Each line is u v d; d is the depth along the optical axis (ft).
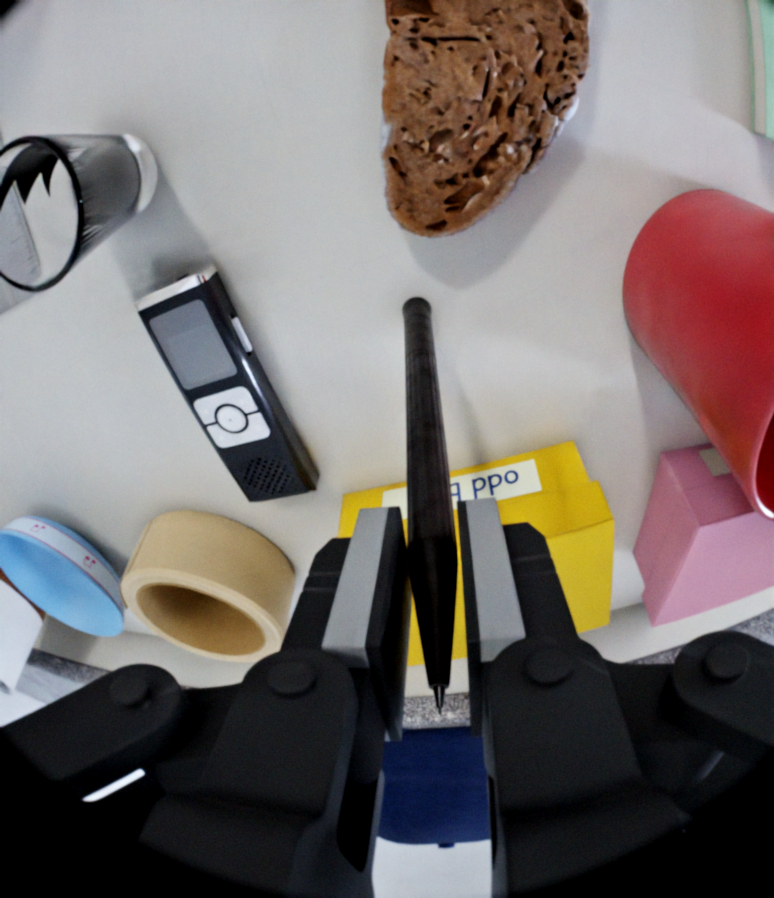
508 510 0.612
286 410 0.677
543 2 0.367
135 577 0.683
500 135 0.452
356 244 0.557
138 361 0.641
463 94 0.429
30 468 0.773
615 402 0.661
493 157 0.473
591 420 0.678
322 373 0.646
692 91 0.430
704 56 0.400
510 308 0.593
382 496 0.724
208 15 0.404
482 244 0.553
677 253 0.442
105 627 0.880
